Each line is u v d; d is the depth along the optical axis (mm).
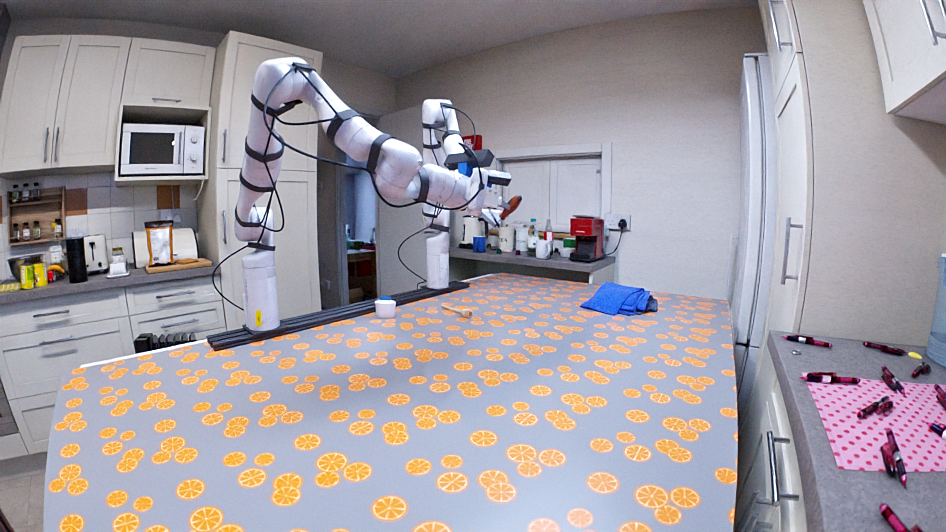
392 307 1115
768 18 860
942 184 393
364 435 506
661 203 1897
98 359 1041
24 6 518
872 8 390
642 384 674
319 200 4005
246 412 522
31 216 960
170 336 1231
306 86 632
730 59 1544
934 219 421
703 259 1786
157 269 1282
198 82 1515
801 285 671
